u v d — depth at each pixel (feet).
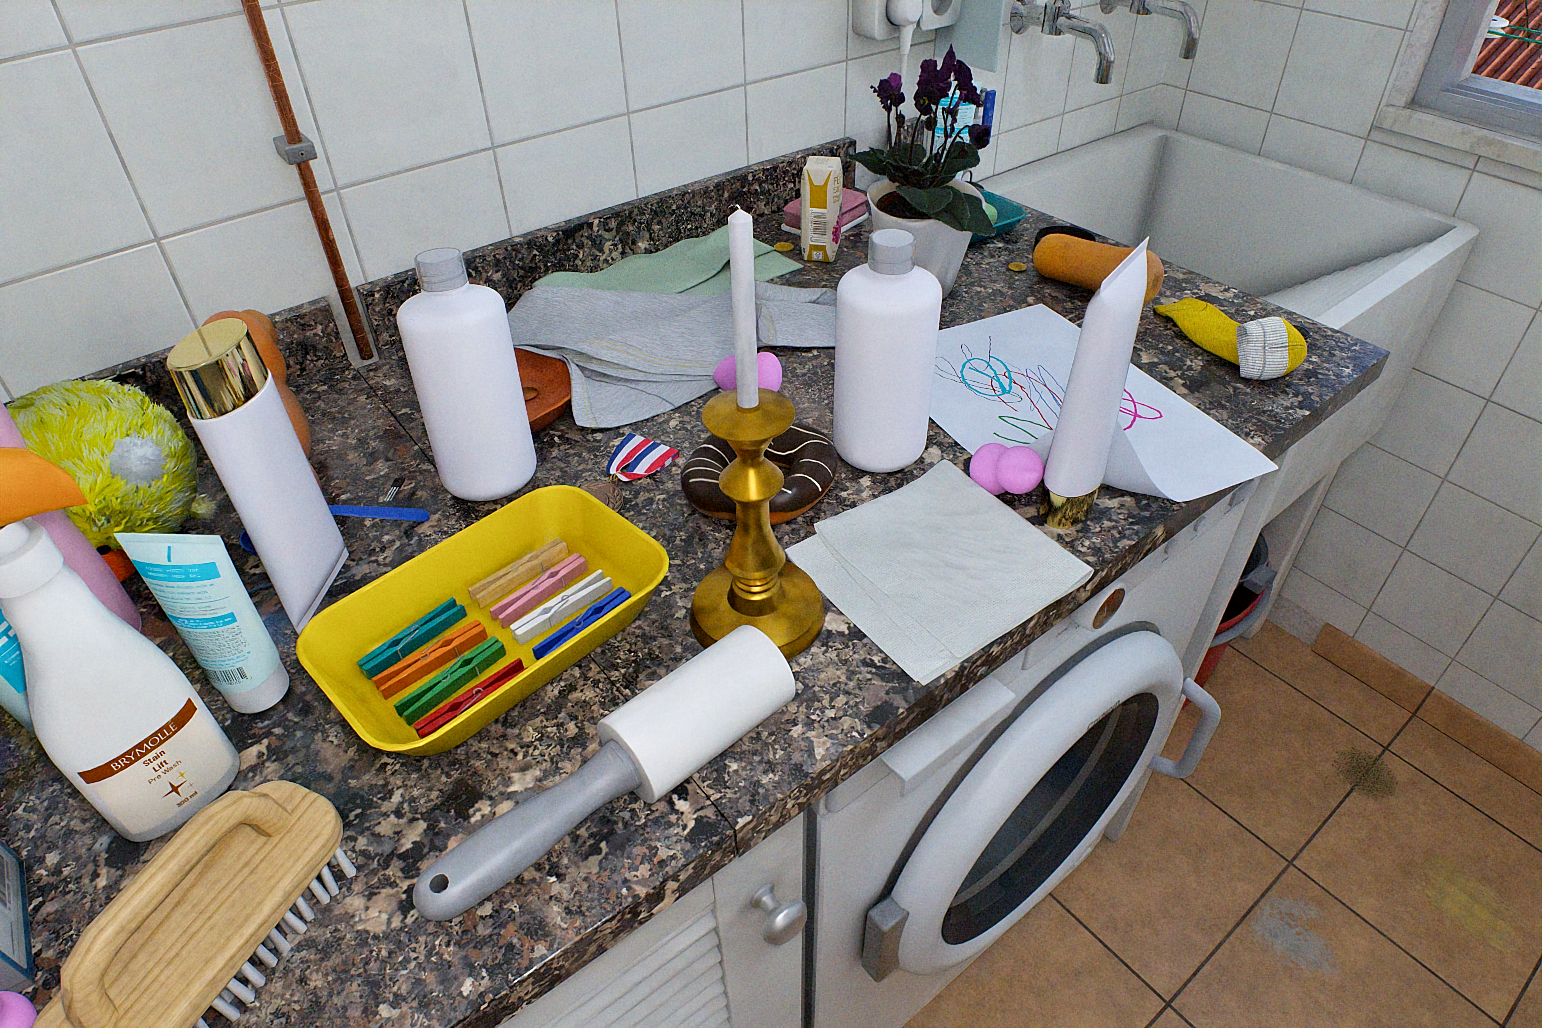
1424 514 4.697
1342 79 4.153
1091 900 4.423
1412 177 4.092
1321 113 4.292
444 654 1.824
